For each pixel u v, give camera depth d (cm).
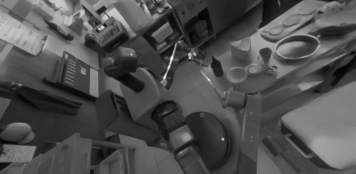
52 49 272.4
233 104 60.3
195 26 240.1
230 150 148.1
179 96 221.9
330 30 88.4
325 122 82.3
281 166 101.2
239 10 230.1
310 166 96.6
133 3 175.3
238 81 98.2
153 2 196.5
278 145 105.4
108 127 59.9
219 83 105.3
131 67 54.3
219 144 140.0
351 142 75.8
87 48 376.1
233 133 163.6
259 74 96.3
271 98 143.7
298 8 109.6
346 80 149.9
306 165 97.4
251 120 55.8
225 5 214.0
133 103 64.7
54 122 194.6
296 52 93.1
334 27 85.8
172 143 53.1
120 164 173.9
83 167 131.8
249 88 94.2
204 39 243.4
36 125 177.2
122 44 191.9
